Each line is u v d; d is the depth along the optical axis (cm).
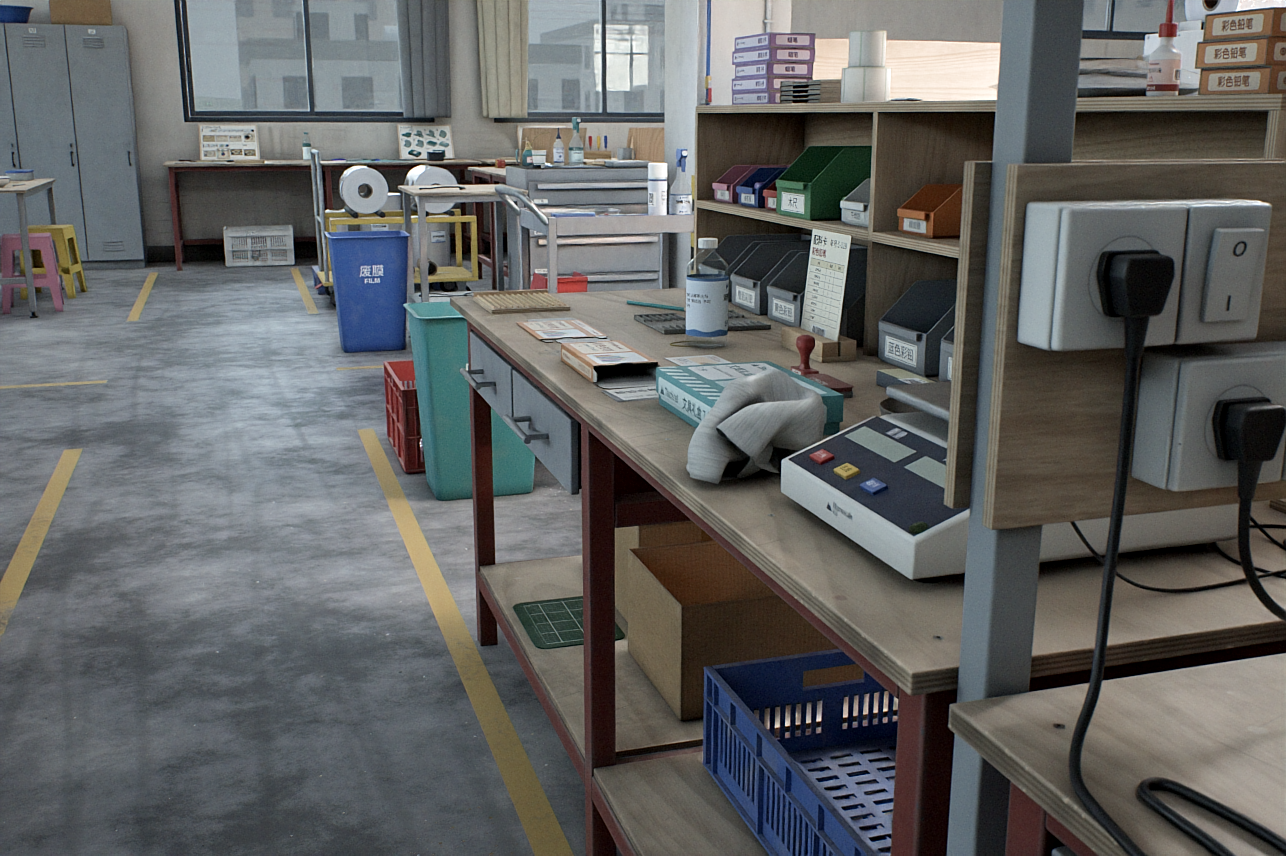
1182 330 77.8
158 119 1013.4
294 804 221.5
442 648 286.6
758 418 132.4
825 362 202.6
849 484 117.1
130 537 361.2
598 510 185.6
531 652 237.3
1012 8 77.9
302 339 681.0
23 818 216.9
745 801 180.4
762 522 122.7
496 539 360.4
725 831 178.1
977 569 86.3
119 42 951.9
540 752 239.9
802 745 197.9
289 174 1053.0
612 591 189.3
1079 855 77.3
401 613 306.6
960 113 203.3
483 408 274.9
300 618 303.4
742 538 118.9
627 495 189.7
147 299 826.9
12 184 786.4
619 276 664.7
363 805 221.3
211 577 330.1
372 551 350.2
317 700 260.9
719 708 187.0
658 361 203.1
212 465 435.7
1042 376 80.6
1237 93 131.6
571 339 221.8
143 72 1002.4
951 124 203.3
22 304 803.6
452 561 342.5
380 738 245.1
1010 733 80.8
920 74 442.3
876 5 1175.4
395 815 218.1
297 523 374.0
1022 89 77.6
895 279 206.6
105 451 453.4
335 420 500.4
